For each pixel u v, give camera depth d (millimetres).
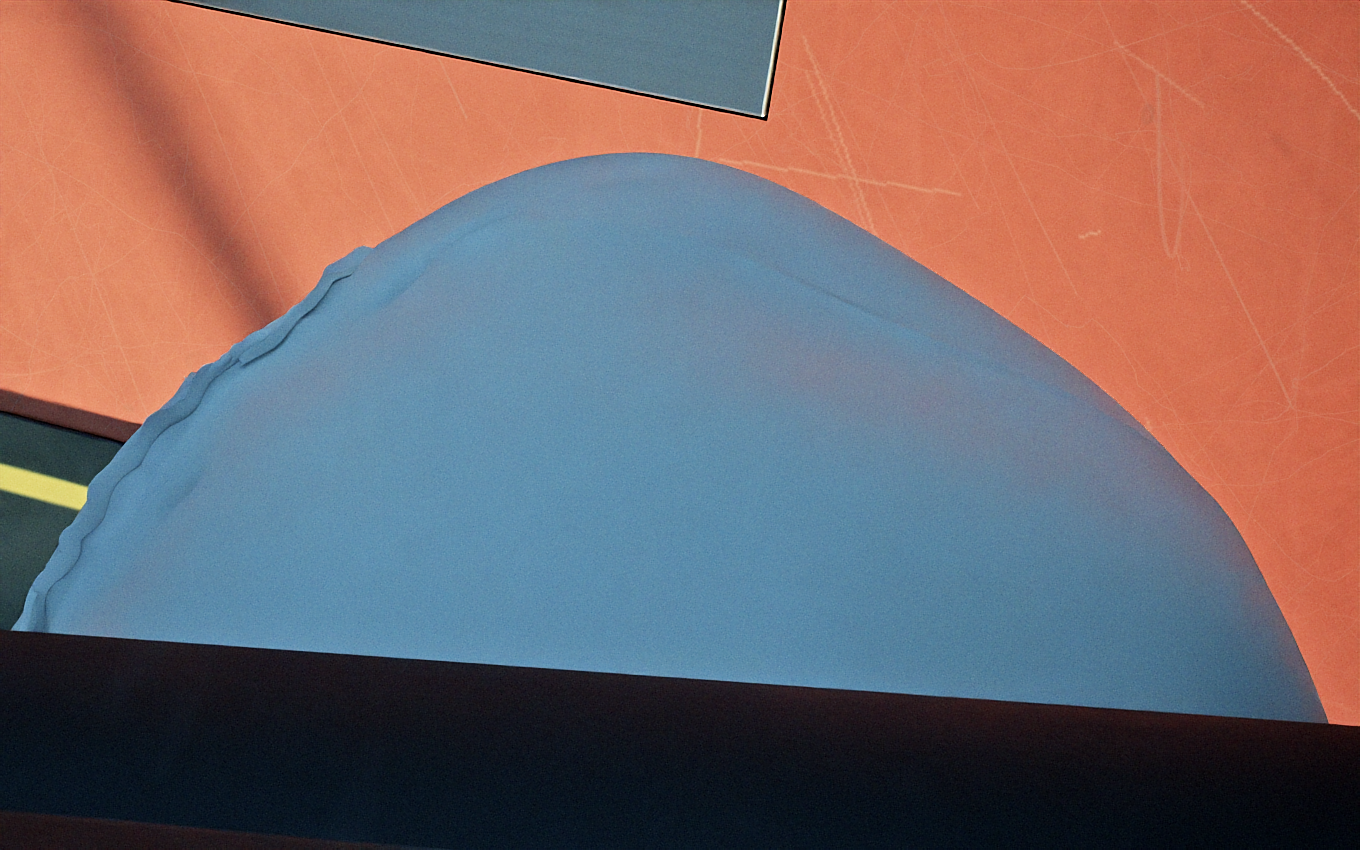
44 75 507
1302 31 428
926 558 156
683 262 178
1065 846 93
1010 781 95
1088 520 165
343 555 160
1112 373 448
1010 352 187
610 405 162
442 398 166
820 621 152
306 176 492
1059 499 165
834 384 170
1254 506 444
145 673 100
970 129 449
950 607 155
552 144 475
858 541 156
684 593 153
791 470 159
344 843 52
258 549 164
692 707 99
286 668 101
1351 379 435
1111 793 95
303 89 490
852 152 457
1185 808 94
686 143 467
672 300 174
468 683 101
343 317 182
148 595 171
